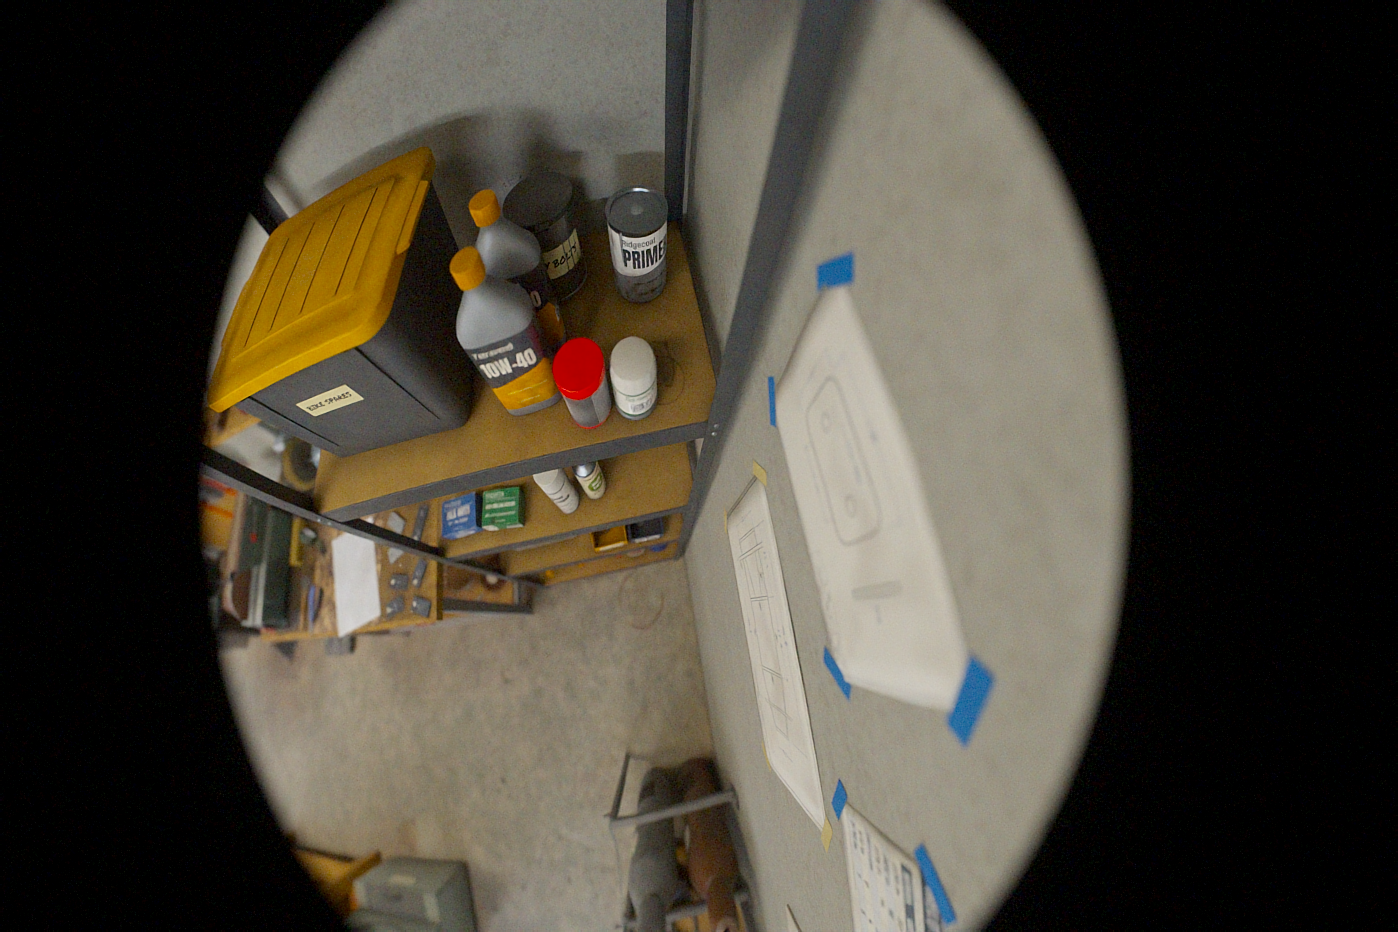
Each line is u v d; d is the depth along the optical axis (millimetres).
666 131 496
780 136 182
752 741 710
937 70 107
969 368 137
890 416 201
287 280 293
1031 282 95
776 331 357
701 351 551
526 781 1507
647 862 882
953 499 158
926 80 115
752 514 530
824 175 221
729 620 821
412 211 313
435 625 1537
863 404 226
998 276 111
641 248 484
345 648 1590
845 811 299
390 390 373
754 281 289
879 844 235
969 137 104
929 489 176
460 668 1650
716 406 474
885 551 221
